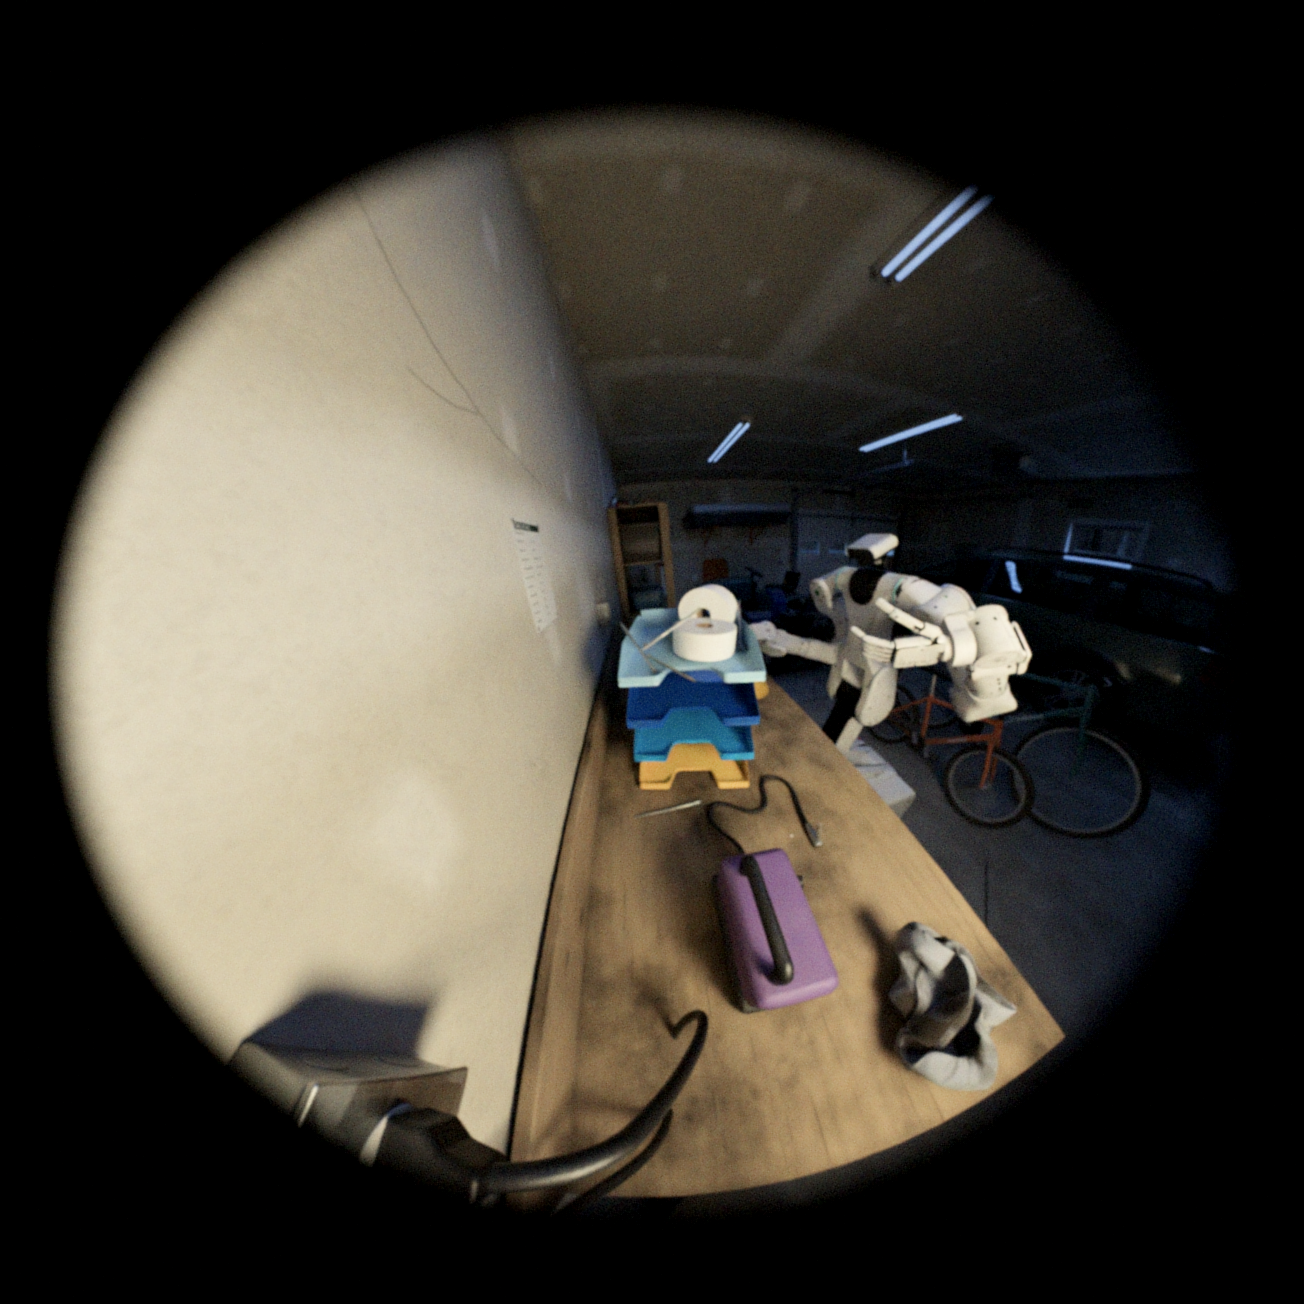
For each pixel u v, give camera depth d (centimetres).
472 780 21.8
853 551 67.1
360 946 7.5
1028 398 72.3
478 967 14.2
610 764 67.4
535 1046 13.0
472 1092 7.0
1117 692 81.8
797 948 19.4
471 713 23.6
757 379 126.8
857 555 66.8
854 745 120.0
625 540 194.3
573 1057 15.7
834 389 127.3
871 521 436.3
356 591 12.4
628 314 73.5
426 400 15.8
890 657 41.4
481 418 25.0
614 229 34.7
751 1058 15.0
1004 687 35.2
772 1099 10.7
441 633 20.6
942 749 142.1
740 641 54.7
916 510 426.4
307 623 9.3
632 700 55.6
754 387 136.7
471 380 21.5
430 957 11.0
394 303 9.1
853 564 477.6
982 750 92.9
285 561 8.0
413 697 16.7
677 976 25.1
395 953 9.0
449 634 21.6
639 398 150.0
